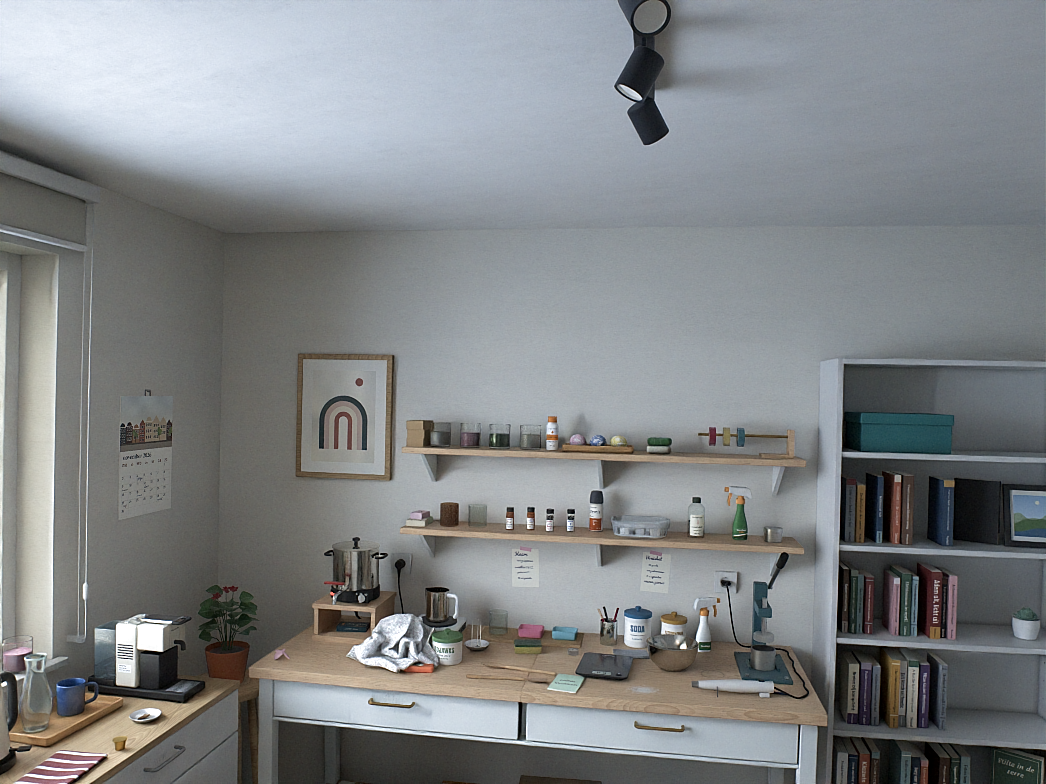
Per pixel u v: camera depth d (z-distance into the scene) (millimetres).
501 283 3133
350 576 2889
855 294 2916
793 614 2950
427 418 3180
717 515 2996
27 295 2407
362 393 3203
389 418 3181
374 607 2845
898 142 1949
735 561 2985
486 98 1730
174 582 3020
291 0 1299
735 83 1611
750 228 2978
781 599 2957
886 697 2709
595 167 2246
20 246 2257
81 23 1387
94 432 2565
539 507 3106
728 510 2989
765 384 2968
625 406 3053
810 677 2939
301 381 3242
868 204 2587
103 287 2591
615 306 3060
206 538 3237
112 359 2644
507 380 3128
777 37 1395
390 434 3182
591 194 2555
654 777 3031
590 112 1803
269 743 2605
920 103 1685
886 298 2898
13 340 2385
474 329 3150
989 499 2694
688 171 2263
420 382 3185
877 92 1633
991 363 2560
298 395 3244
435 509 3174
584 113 1810
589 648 2863
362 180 2441
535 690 2447
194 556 3152
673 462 2807
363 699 2554
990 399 2821
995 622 2815
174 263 2978
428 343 3180
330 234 3249
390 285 3207
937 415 2623
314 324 3259
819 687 2789
